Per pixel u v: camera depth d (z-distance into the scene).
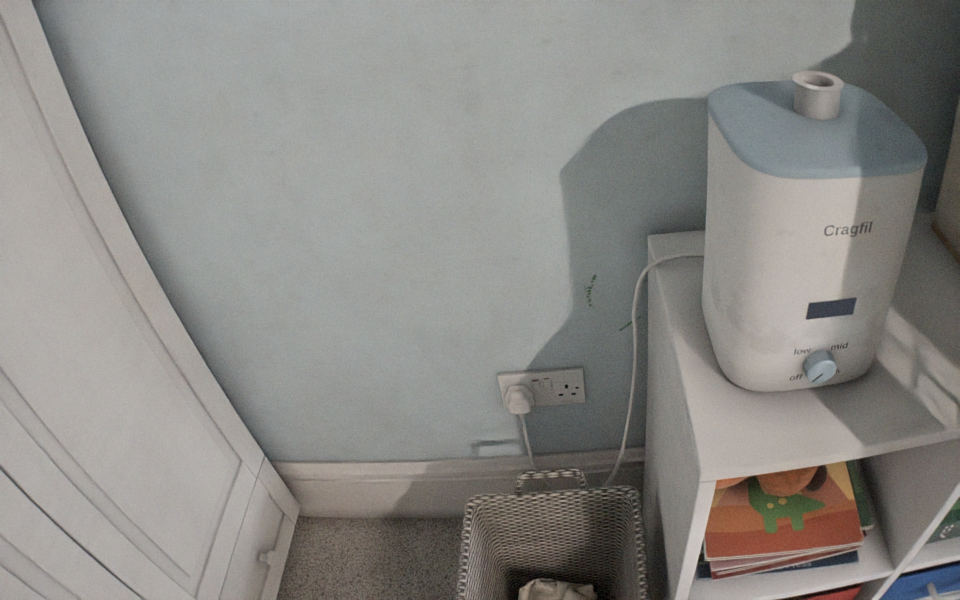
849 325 0.509
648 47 0.686
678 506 0.685
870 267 0.466
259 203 0.867
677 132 0.753
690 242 0.793
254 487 1.148
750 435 0.548
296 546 1.336
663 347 0.756
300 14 0.686
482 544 0.973
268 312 1.005
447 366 1.054
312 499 1.343
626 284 0.915
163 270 0.963
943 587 0.786
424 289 0.949
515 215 0.853
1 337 0.586
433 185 0.832
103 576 0.687
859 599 0.802
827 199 0.430
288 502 1.275
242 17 0.689
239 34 0.704
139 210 0.887
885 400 0.536
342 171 0.826
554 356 1.021
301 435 1.220
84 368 0.733
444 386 1.087
